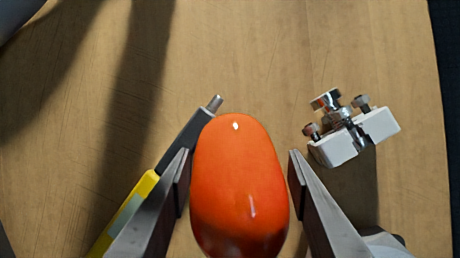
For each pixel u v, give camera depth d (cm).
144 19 24.2
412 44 21.5
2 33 23.4
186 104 23.6
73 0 25.1
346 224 9.8
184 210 23.5
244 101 23.0
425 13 21.4
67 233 24.7
